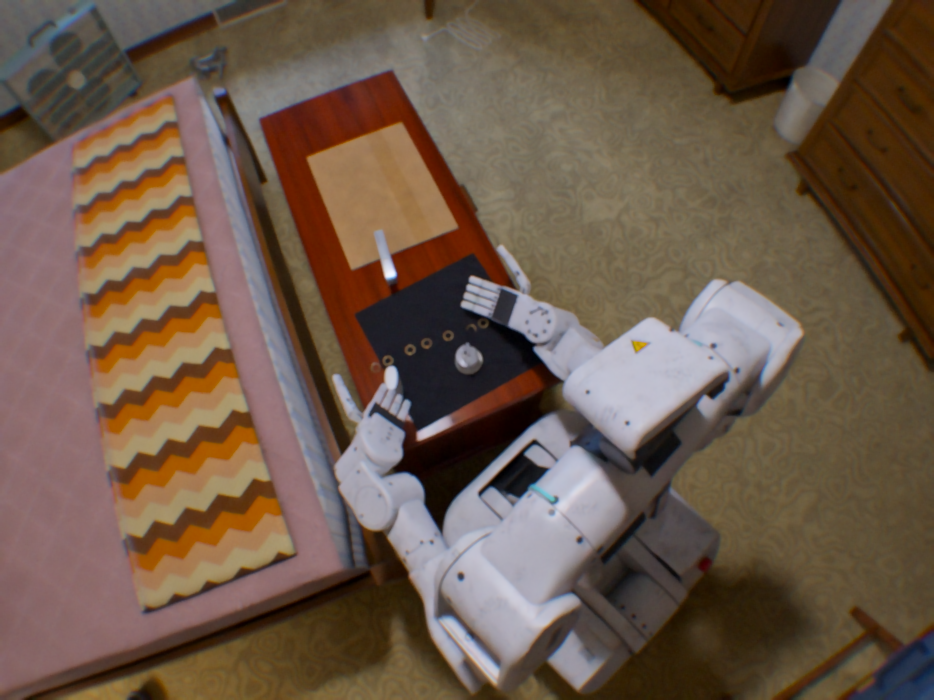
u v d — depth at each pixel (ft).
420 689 4.988
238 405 3.868
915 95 4.557
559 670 3.972
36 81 6.506
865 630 4.981
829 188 6.269
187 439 3.790
